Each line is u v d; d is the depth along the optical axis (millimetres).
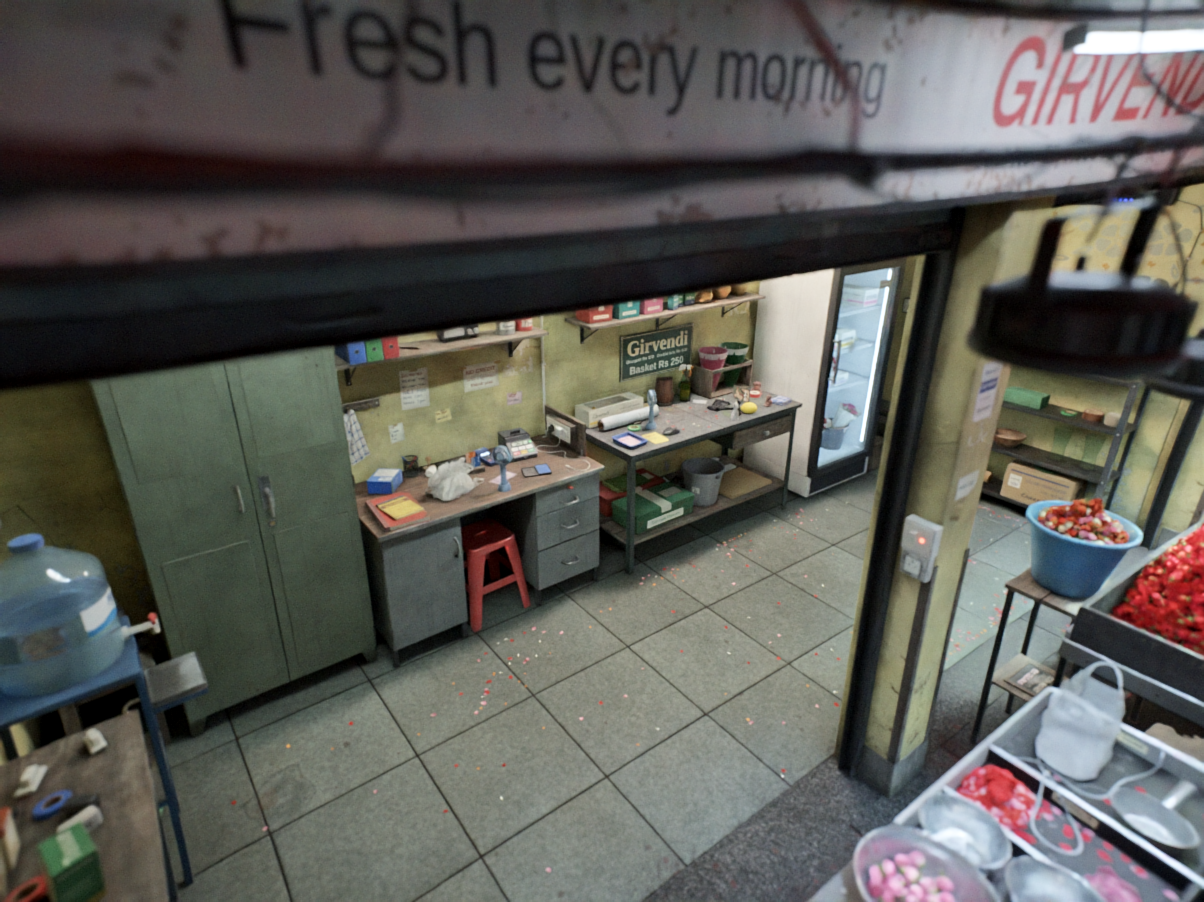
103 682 2166
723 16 1156
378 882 2514
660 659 3541
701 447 5212
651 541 4574
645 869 2551
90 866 1643
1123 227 4294
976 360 2146
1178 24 1517
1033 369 940
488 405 3977
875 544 2549
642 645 3636
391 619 3357
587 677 3421
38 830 1848
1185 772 1985
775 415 4549
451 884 2503
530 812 2755
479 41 937
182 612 2877
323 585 3203
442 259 1186
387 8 862
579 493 3828
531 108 1008
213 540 2859
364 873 2544
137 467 2617
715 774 2920
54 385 909
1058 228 872
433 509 3383
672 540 4588
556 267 1323
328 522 3119
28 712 2078
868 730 2827
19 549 2053
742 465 5173
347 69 856
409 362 3614
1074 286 929
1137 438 4479
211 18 770
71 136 737
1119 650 2369
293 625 3179
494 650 3600
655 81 1117
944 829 1798
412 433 3750
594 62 1045
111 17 731
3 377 904
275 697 3318
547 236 1082
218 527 2854
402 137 916
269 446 2867
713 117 1208
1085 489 4751
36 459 2845
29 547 2061
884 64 1423
